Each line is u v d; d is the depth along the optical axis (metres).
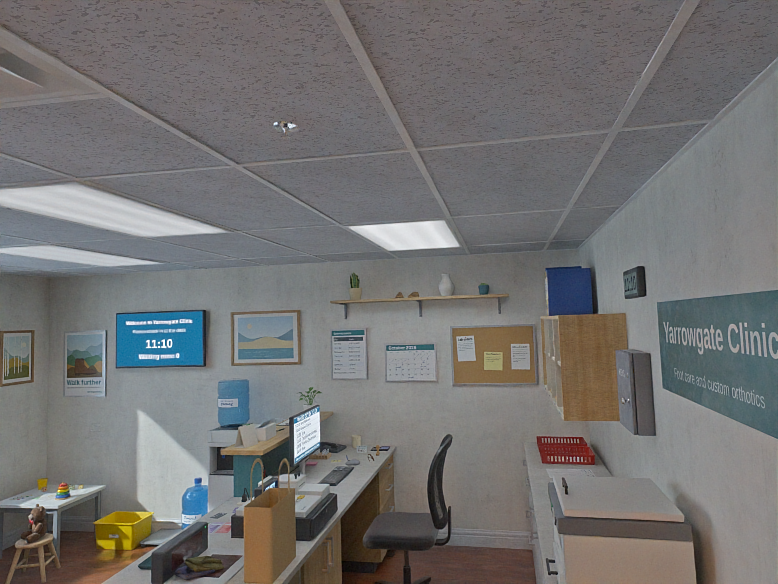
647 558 1.871
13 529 5.076
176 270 5.273
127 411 5.311
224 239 3.519
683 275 1.995
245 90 1.314
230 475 4.680
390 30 1.064
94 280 5.461
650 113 1.554
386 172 2.062
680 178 1.985
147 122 1.501
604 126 1.644
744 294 1.478
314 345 4.989
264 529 2.330
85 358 5.417
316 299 5.010
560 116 1.549
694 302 1.858
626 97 1.433
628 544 1.885
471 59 1.193
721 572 1.791
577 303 3.817
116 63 1.170
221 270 5.207
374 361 4.874
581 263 4.500
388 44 1.117
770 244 1.353
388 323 4.868
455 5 0.989
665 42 1.146
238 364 5.099
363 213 2.820
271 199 2.446
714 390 1.721
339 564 3.173
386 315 4.876
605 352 2.960
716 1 1.015
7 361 5.061
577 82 1.330
